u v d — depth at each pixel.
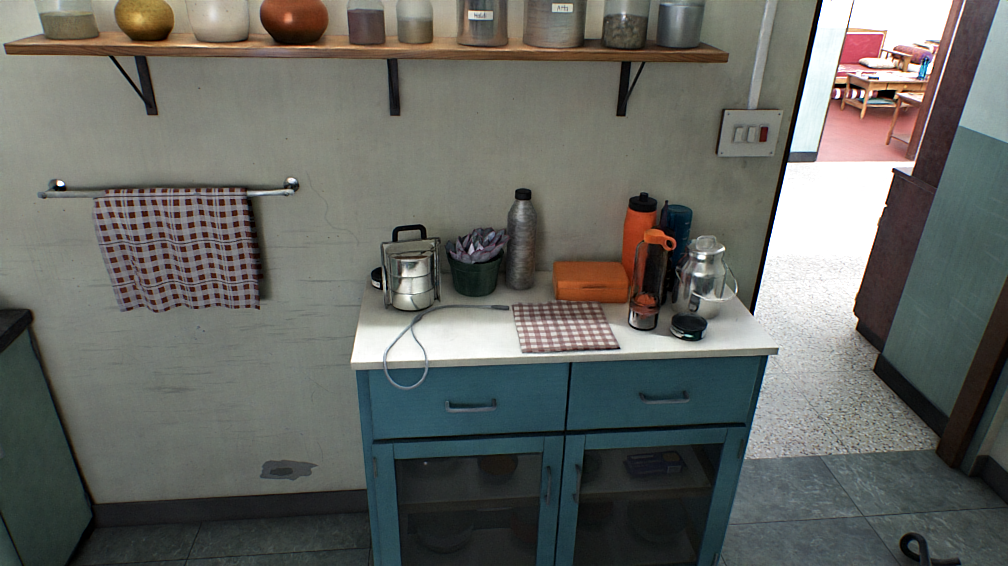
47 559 1.896
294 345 1.974
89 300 1.842
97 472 2.109
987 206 2.471
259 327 1.935
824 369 3.138
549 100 1.722
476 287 1.761
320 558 2.118
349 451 2.174
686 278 1.674
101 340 1.901
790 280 3.958
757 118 1.776
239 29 1.448
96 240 1.767
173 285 1.778
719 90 1.757
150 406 2.018
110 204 1.655
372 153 1.738
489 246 1.711
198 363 1.968
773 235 4.561
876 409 2.878
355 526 2.235
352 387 2.062
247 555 2.120
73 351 1.908
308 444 2.144
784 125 1.819
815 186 5.510
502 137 1.754
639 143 1.800
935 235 2.732
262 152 1.707
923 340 2.815
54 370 1.929
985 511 2.372
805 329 3.459
